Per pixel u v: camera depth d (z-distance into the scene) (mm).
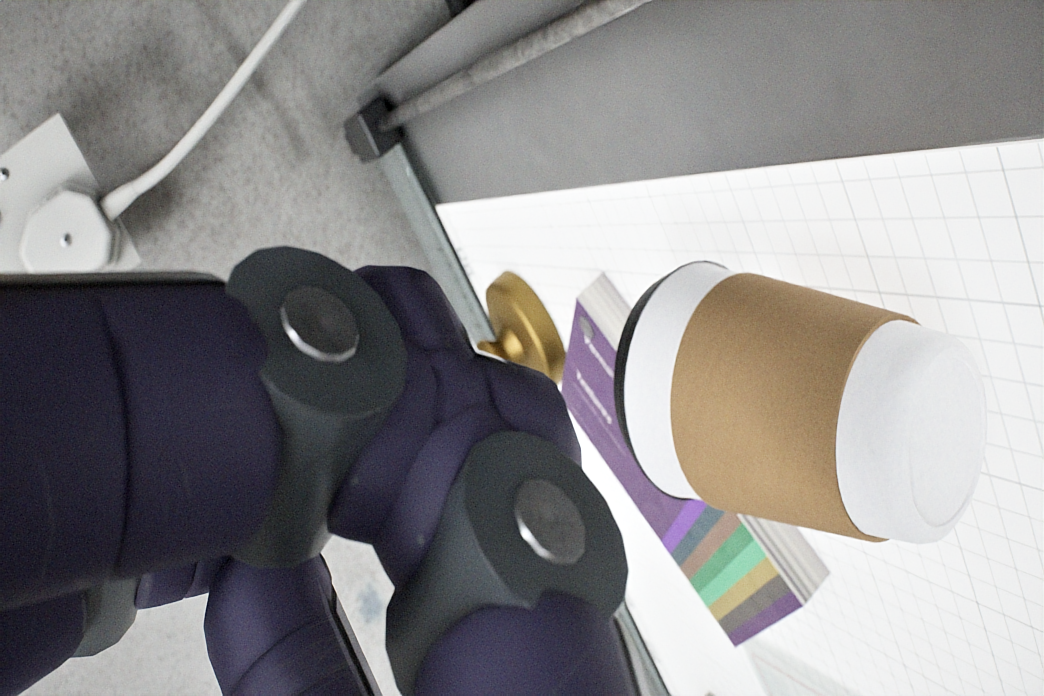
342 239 620
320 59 604
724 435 229
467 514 74
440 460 80
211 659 113
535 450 84
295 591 113
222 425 68
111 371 62
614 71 292
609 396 402
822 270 249
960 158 185
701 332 241
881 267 226
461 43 391
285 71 594
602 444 446
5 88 522
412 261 643
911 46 182
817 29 203
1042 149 166
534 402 90
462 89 374
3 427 56
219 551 73
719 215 282
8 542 57
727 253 289
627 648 75
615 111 305
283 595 112
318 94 605
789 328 220
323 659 109
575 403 451
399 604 83
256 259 80
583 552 79
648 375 255
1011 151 173
